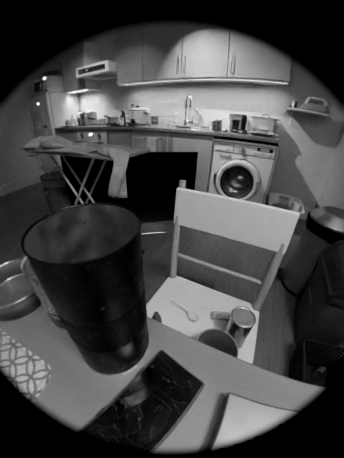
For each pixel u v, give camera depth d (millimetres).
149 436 168
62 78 2539
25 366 223
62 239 201
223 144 1797
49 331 277
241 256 1624
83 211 204
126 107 2618
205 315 635
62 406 192
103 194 1782
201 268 1485
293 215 486
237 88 1921
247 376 233
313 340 787
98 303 150
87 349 191
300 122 1811
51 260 191
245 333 486
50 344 259
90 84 2459
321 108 1492
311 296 931
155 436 169
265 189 1822
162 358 245
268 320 1104
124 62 2011
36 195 2719
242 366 245
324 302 762
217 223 594
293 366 813
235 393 216
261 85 1801
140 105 2514
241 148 1711
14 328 273
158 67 1894
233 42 1474
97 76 2221
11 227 1929
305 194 2130
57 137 1142
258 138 1602
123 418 183
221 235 603
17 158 2793
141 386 214
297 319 1044
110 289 149
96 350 189
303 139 1876
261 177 1787
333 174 1726
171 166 1752
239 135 1662
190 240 1809
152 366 235
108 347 189
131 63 1986
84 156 954
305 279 1159
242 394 214
